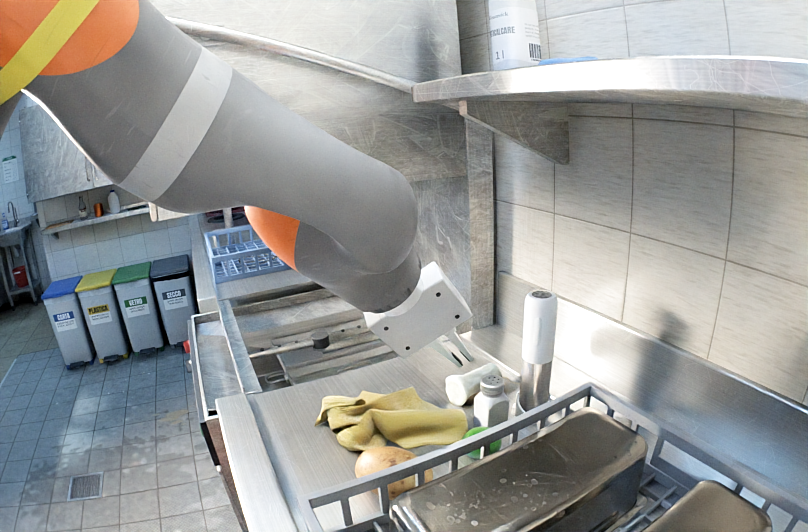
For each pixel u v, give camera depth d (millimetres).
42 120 2297
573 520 435
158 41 267
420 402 861
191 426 2164
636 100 551
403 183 433
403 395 851
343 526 546
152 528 1446
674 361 666
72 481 1624
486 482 471
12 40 176
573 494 432
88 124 255
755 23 417
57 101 229
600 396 672
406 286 506
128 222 3043
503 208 1066
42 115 2288
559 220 903
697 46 523
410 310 567
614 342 795
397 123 913
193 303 3042
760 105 333
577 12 720
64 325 2612
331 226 378
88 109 246
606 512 470
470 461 690
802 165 414
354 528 550
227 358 1252
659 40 583
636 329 751
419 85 741
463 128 981
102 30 221
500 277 1104
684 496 386
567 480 453
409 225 436
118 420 2164
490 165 1034
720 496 363
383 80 832
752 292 524
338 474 680
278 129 347
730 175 532
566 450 503
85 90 235
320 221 373
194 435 2090
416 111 924
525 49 741
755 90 260
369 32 838
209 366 1179
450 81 657
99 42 223
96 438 1981
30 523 1287
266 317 1505
